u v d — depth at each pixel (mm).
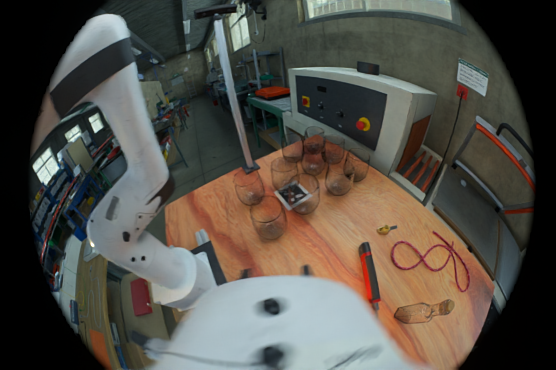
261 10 1496
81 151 1613
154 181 152
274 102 1588
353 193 487
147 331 492
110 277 662
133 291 681
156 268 168
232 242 408
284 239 403
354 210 440
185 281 225
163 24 1976
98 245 86
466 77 289
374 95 464
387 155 556
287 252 376
